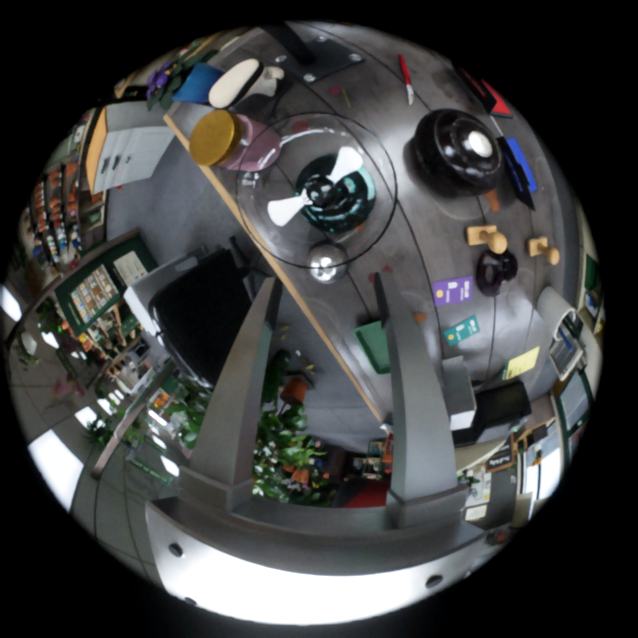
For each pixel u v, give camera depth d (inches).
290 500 137.15
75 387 39.10
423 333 13.65
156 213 57.36
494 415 11.06
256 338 3.18
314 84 4.49
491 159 2.23
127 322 95.26
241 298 39.68
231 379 2.78
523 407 8.34
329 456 154.96
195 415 66.68
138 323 125.23
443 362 14.33
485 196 5.52
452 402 11.22
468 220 7.19
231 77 2.80
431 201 7.72
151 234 66.84
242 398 2.57
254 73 2.79
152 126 19.40
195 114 6.64
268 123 7.23
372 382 19.99
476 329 11.08
